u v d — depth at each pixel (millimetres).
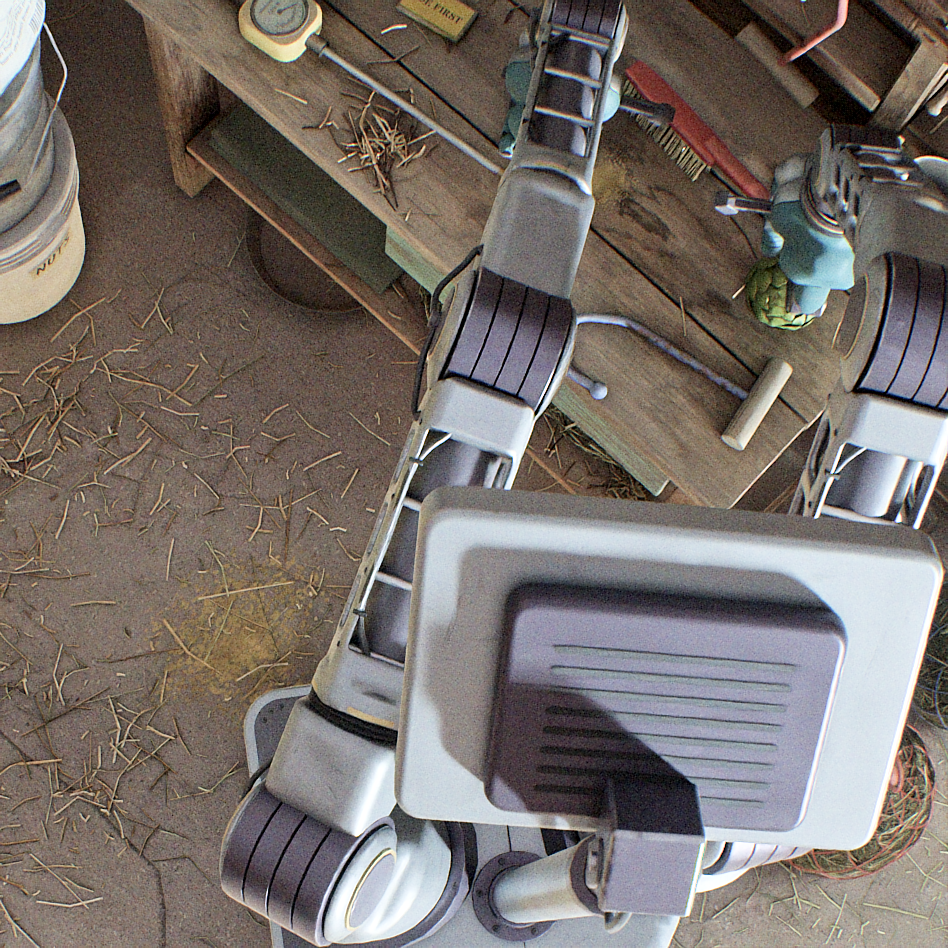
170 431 3139
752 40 2248
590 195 1668
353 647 1666
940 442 1463
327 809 1688
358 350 3154
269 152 2945
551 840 1920
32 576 3114
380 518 1702
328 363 3151
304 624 3105
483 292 1598
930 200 1524
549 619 1086
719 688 1106
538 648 1097
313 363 3151
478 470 1644
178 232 3175
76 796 3077
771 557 1079
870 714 1135
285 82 2411
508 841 1937
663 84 2349
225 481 3130
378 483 3130
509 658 1103
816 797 1171
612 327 2376
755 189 2320
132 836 3068
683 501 2522
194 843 3069
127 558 3117
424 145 2402
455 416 1618
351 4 2423
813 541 1076
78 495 3128
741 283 2383
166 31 2437
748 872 3064
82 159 3190
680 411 2365
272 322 3159
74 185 2852
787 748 1127
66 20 3217
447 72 2413
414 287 2936
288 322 3159
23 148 2565
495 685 1131
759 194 2320
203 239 3174
